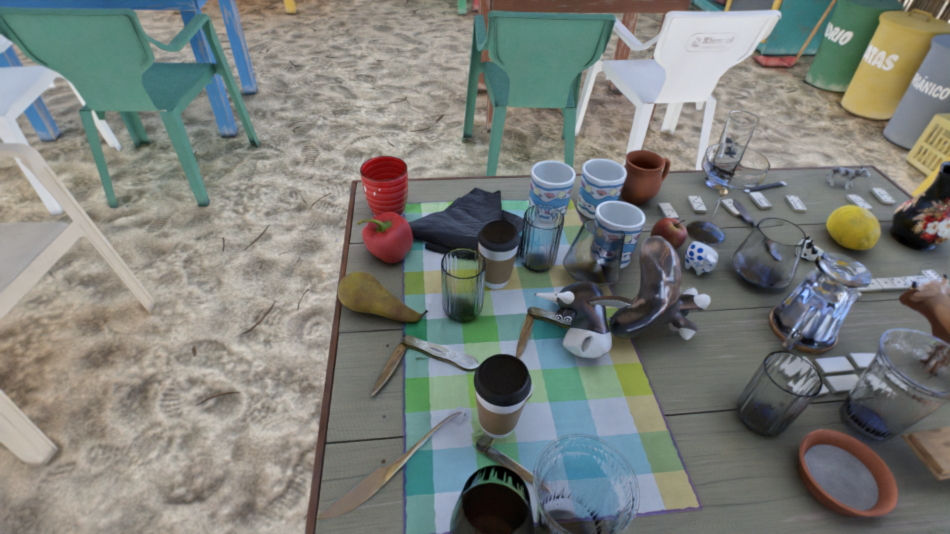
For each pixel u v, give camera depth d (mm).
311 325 1737
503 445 635
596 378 715
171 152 2505
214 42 2165
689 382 717
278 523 1260
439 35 3883
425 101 3036
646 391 702
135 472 1342
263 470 1357
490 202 994
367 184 896
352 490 586
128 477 1333
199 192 2156
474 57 2399
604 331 699
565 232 955
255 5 4237
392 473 601
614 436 650
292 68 3313
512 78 1986
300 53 3514
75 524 1246
